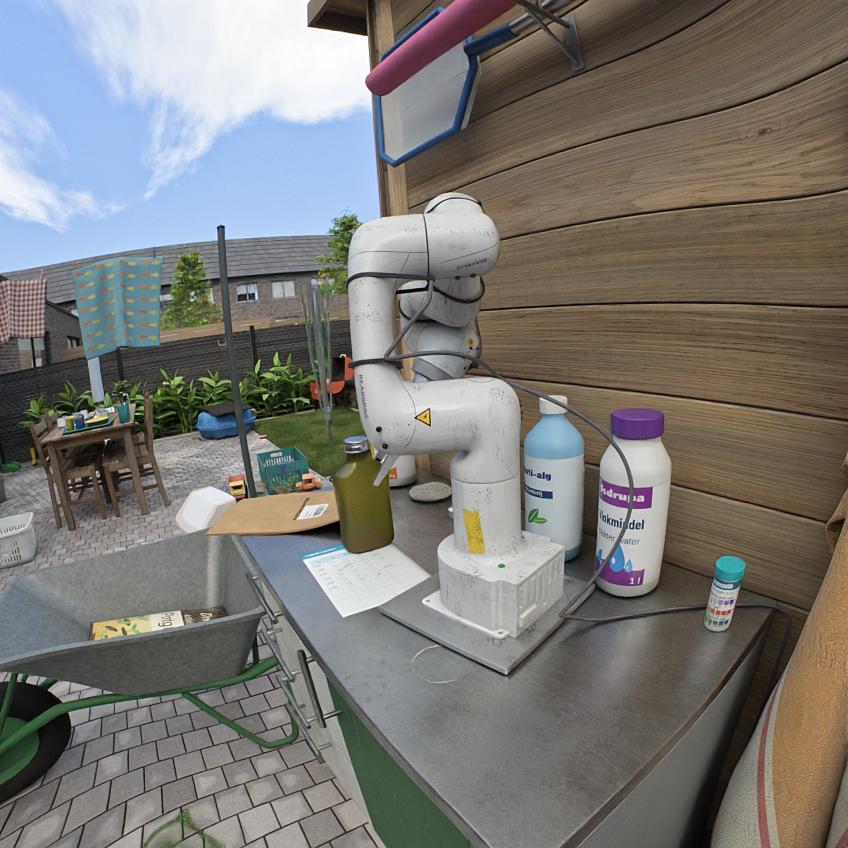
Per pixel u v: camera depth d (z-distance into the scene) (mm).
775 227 404
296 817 943
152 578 1401
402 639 529
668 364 579
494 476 509
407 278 508
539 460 645
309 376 7131
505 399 505
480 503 517
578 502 655
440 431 496
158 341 2514
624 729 340
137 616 1272
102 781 1002
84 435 2961
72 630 1111
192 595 1464
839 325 367
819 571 414
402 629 549
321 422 6087
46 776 1016
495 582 492
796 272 397
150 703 1347
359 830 908
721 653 404
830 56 324
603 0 482
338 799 1014
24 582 1118
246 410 5929
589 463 736
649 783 315
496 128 740
